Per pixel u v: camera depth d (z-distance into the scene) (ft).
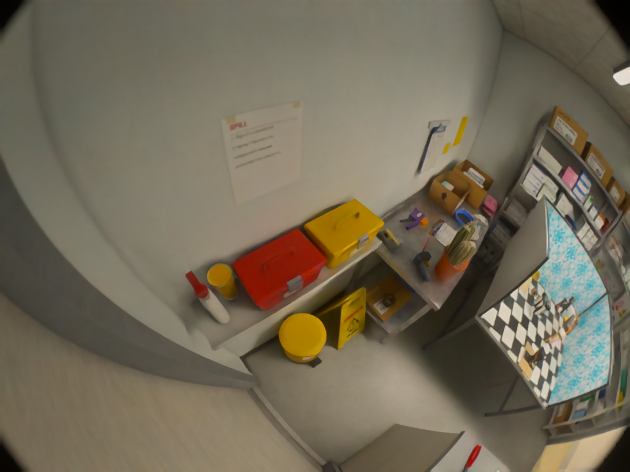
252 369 4.876
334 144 2.135
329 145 2.103
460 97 3.152
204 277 2.214
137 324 1.041
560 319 2.678
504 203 4.980
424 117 2.827
